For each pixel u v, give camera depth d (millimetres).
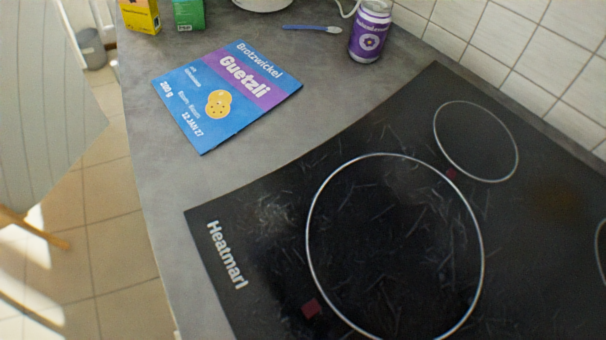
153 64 443
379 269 155
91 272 577
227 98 374
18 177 525
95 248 663
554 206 148
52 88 670
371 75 414
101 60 1632
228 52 474
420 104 338
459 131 281
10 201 483
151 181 252
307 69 436
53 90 673
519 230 144
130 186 937
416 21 504
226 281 157
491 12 347
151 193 238
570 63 225
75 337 374
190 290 150
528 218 150
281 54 474
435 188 218
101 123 892
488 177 210
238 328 120
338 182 247
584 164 173
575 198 144
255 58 459
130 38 512
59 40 688
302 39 516
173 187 248
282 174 261
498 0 332
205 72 424
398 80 397
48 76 654
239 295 146
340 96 376
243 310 134
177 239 194
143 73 421
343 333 110
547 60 260
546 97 260
